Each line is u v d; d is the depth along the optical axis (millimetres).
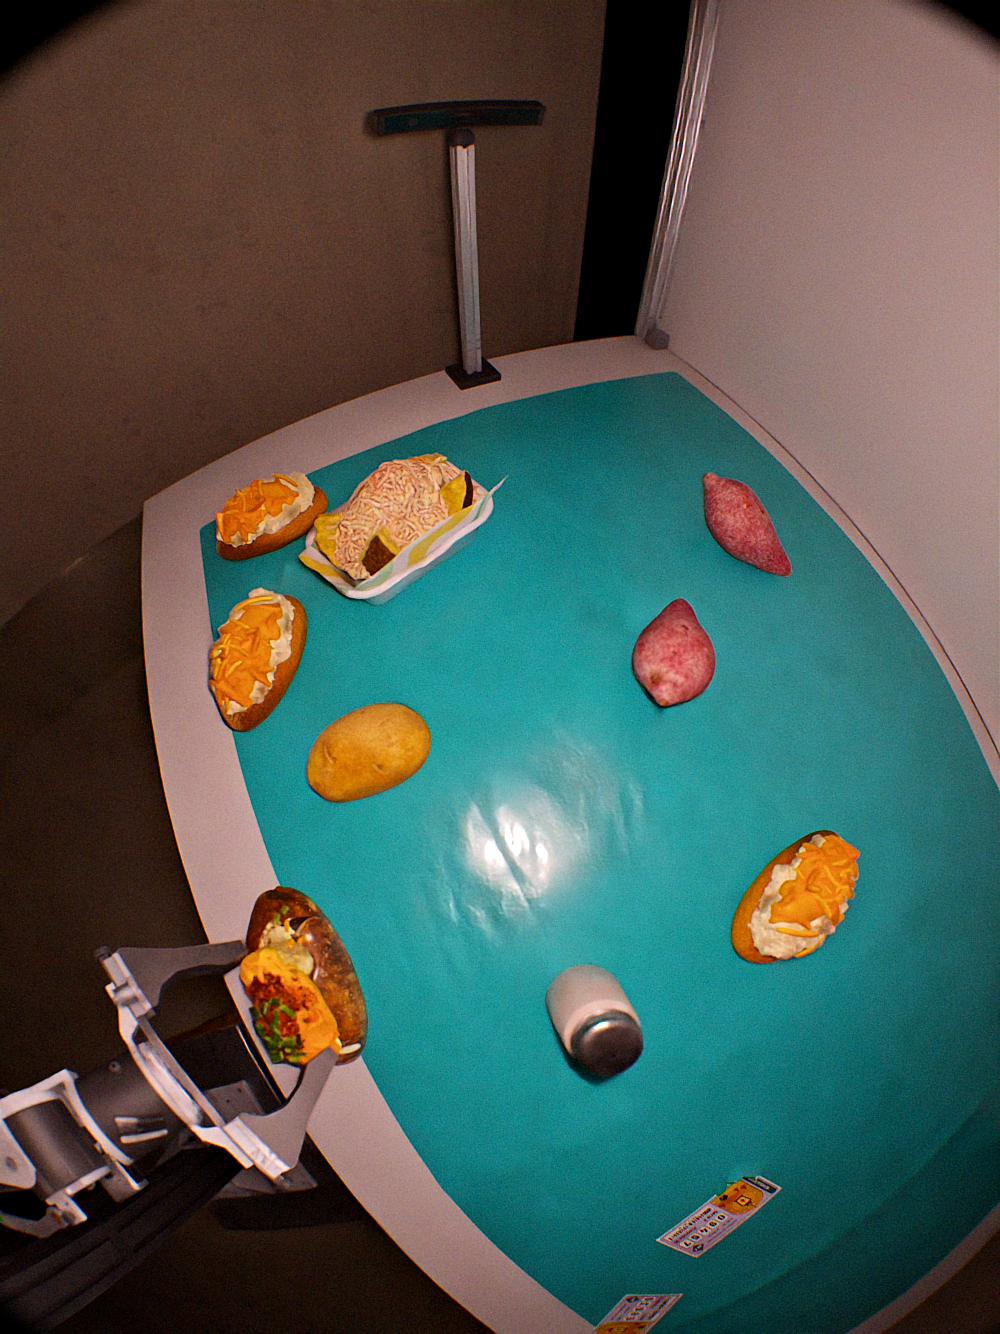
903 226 182
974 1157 173
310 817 344
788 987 296
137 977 177
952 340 228
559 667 392
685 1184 230
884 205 180
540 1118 262
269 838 337
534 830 347
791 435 499
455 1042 286
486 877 333
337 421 517
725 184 306
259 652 328
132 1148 97
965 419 267
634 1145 250
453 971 307
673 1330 131
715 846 340
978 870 324
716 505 396
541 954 313
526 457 485
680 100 215
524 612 411
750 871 335
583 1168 242
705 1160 239
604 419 518
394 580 370
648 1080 273
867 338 316
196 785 350
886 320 280
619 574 428
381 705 335
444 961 310
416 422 512
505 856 340
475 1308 162
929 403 296
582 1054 198
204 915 310
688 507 466
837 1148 226
